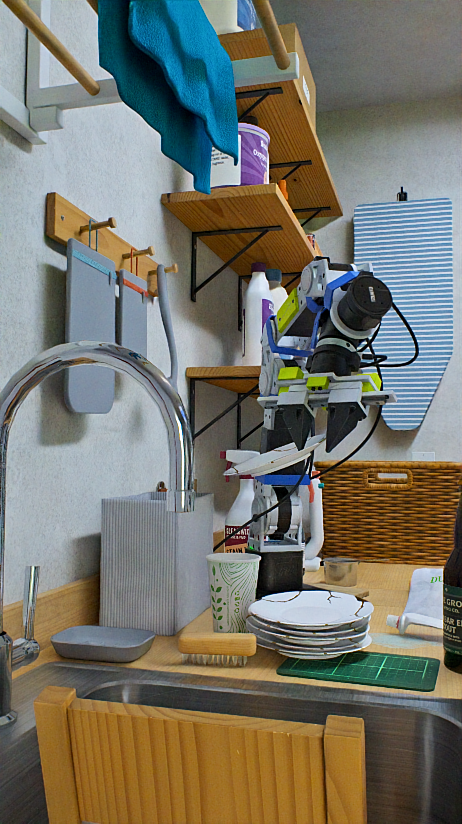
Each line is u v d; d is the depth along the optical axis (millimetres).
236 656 922
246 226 1546
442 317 2223
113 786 471
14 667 707
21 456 928
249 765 440
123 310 1140
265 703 776
